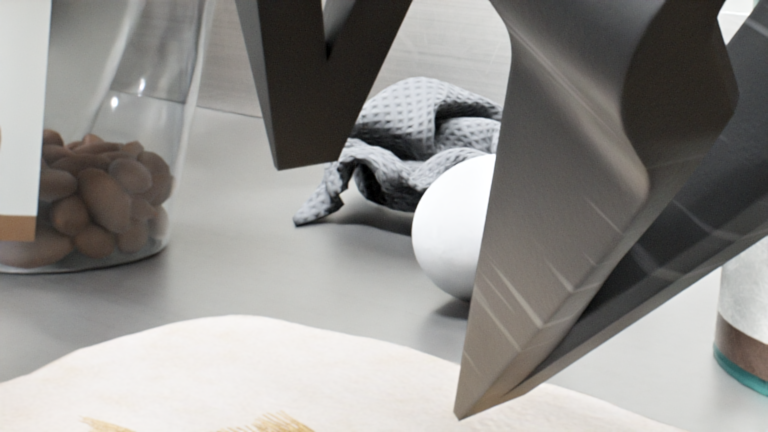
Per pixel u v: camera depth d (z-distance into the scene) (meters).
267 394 0.181
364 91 0.150
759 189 0.094
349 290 0.281
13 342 0.217
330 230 0.350
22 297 0.246
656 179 0.067
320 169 0.470
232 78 0.642
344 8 0.144
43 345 0.217
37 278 0.262
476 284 0.098
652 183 0.068
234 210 0.366
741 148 0.096
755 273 0.235
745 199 0.095
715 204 0.097
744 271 0.240
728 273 0.248
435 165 0.352
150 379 0.182
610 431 0.180
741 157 0.096
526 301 0.089
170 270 0.282
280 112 0.142
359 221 0.369
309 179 0.442
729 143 0.097
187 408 0.171
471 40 0.556
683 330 0.276
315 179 0.443
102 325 0.233
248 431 0.165
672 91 0.061
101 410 0.167
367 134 0.413
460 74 0.559
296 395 0.181
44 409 0.165
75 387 0.175
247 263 0.297
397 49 0.580
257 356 0.198
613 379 0.232
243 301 0.261
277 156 0.145
